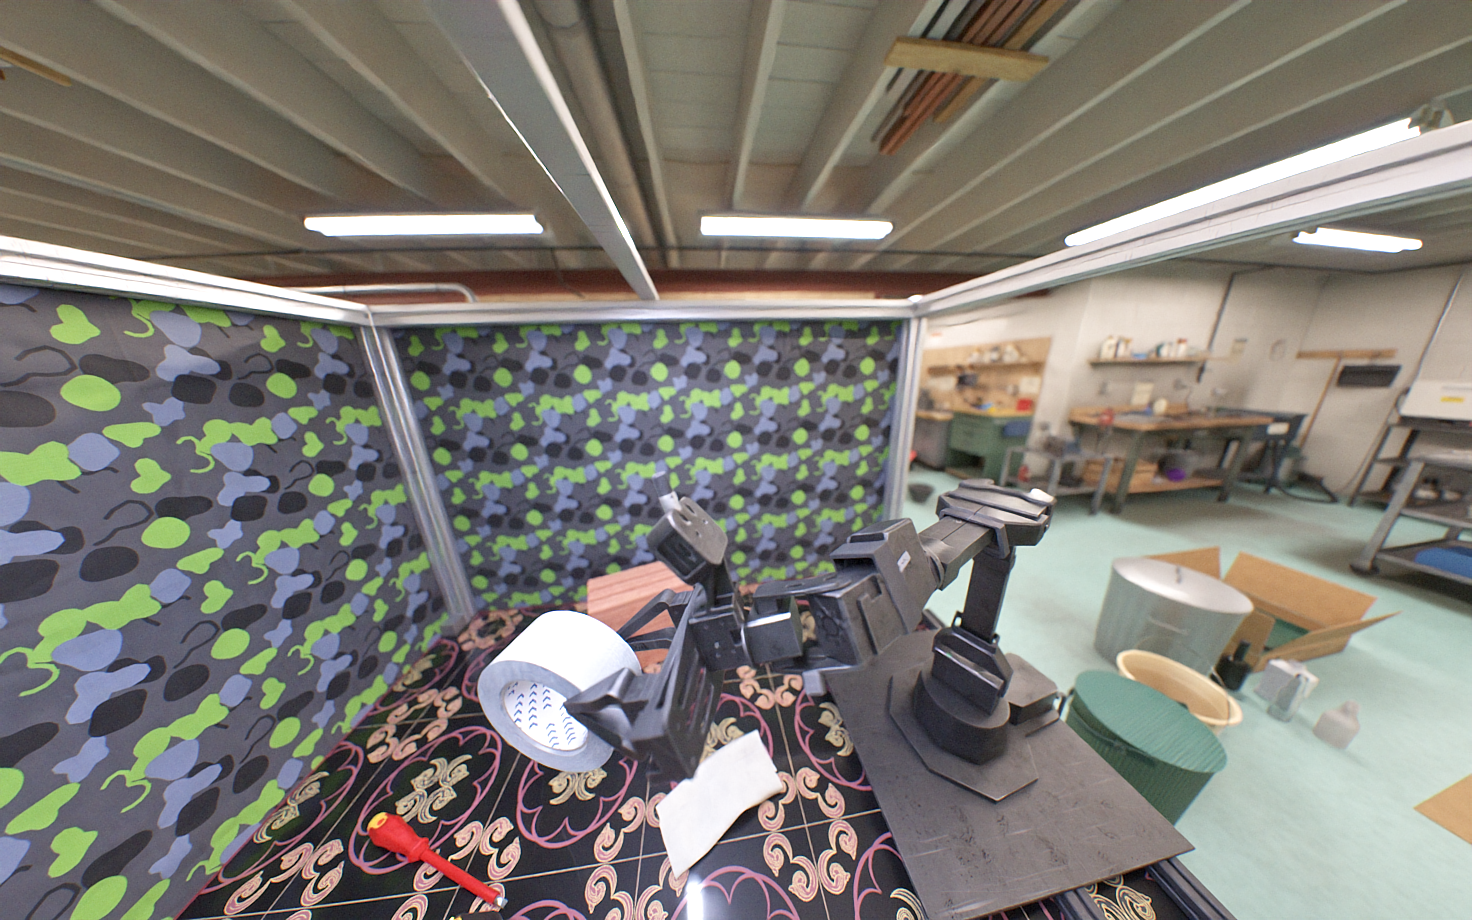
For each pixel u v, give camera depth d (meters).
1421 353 2.665
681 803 0.455
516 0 0.900
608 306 0.666
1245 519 2.715
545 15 0.793
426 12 0.912
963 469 4.080
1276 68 1.057
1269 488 3.209
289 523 0.499
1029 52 0.879
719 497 0.861
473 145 1.305
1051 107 1.159
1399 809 0.885
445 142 1.159
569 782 0.490
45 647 0.287
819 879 0.385
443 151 1.504
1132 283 2.882
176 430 0.386
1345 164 0.228
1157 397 3.266
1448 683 1.230
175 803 0.359
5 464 0.273
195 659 0.389
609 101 1.091
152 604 0.358
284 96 0.954
